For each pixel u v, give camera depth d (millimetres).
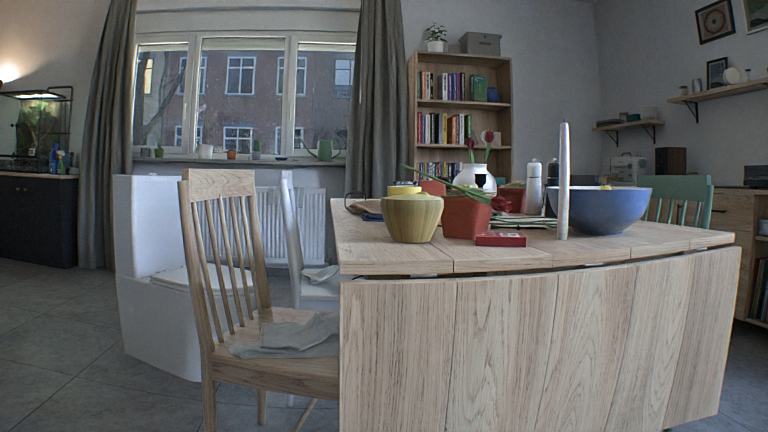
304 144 3342
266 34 3543
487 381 601
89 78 3301
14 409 982
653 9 2804
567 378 613
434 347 596
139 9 3359
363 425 582
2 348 1344
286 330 1051
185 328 1485
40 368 1271
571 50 3678
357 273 613
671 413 632
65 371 1308
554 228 953
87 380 1289
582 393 615
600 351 619
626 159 2899
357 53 3294
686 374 637
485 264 629
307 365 848
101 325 1891
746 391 1108
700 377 641
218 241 3252
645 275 631
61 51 3279
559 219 784
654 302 632
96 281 2676
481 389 599
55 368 1307
